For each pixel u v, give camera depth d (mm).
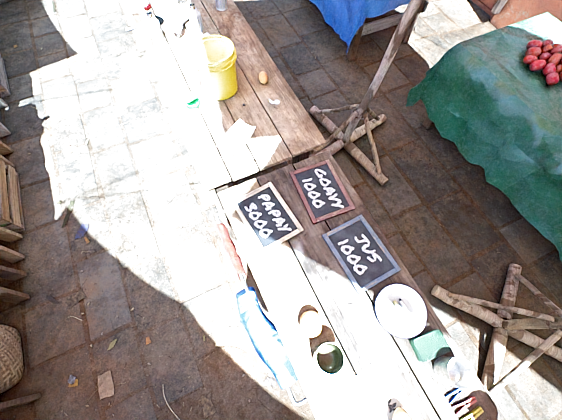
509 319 1592
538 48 1596
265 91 1353
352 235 1041
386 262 1002
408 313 928
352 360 878
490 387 1459
